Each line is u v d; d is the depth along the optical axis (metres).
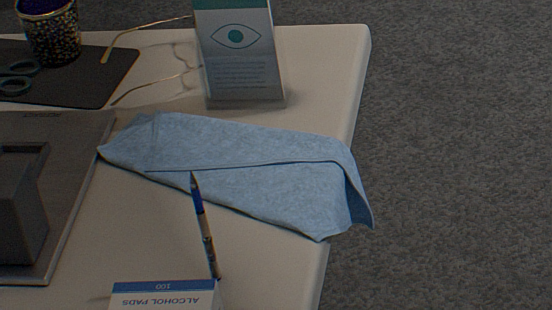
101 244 1.606
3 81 1.877
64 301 1.527
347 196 1.735
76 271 1.568
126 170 1.719
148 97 1.846
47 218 1.608
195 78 1.876
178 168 1.706
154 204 1.662
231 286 1.538
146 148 1.747
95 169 1.724
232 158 1.717
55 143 1.752
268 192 1.663
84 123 1.785
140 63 1.914
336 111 1.796
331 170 1.693
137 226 1.630
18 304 1.525
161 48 1.941
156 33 1.974
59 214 1.635
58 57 1.900
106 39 1.969
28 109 1.839
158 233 1.618
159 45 1.948
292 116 1.793
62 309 1.517
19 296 1.536
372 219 1.744
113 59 1.920
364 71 1.910
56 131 1.774
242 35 1.769
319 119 1.784
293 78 1.862
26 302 1.528
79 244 1.607
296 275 1.548
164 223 1.632
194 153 1.730
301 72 1.873
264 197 1.656
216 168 1.703
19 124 1.791
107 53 1.913
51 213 1.637
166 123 1.780
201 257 1.580
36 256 1.567
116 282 1.447
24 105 1.847
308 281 1.541
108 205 1.664
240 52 1.783
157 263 1.575
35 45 1.889
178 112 1.814
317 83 1.850
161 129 1.774
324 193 1.657
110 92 1.855
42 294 1.538
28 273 1.550
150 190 1.684
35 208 1.572
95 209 1.659
